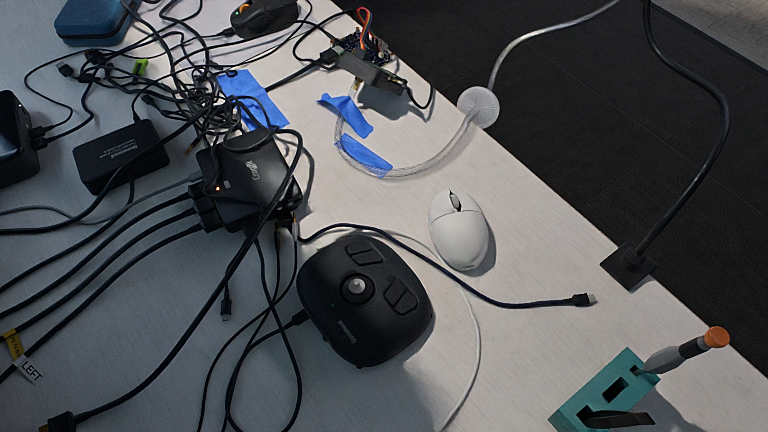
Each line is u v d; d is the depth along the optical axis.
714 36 1.911
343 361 0.508
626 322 0.523
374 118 0.687
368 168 0.641
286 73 0.740
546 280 0.552
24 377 0.504
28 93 0.732
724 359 0.499
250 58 0.758
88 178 0.603
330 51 0.748
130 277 0.564
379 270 0.533
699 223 1.457
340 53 0.751
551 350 0.509
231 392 0.486
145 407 0.486
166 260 0.575
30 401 0.491
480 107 0.694
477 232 0.548
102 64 0.744
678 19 1.966
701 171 0.476
